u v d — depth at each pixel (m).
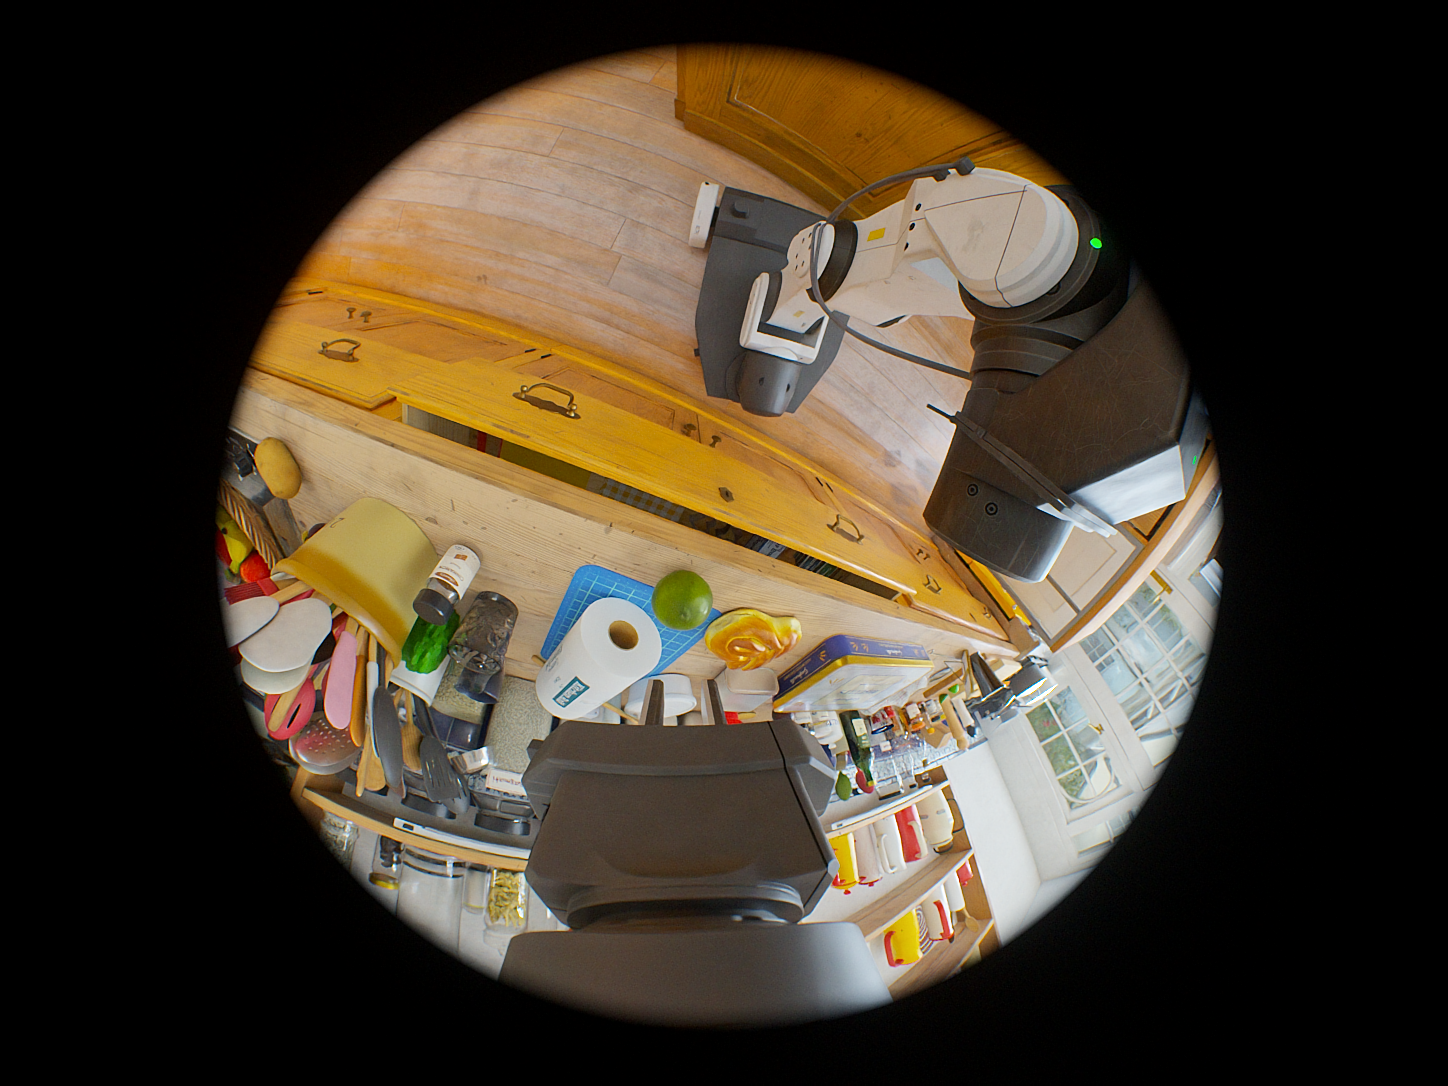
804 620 0.470
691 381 1.006
